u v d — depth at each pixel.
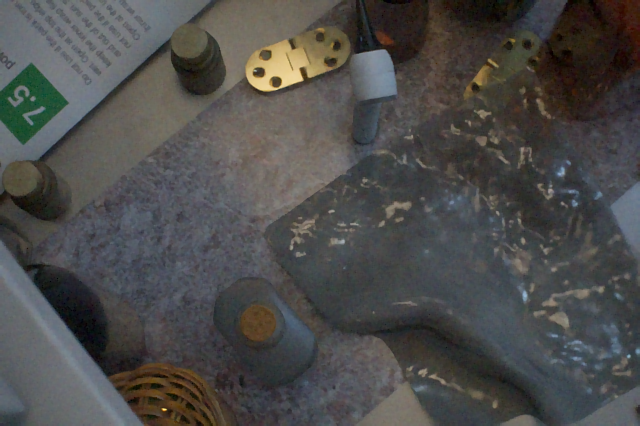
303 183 0.741
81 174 0.747
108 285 0.732
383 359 0.721
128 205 0.740
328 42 0.749
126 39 0.743
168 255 0.734
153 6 0.747
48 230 0.740
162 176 0.743
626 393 0.718
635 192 0.740
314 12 0.764
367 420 0.717
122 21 0.746
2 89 0.739
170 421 0.504
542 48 0.747
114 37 0.744
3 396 0.215
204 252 0.735
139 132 0.751
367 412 0.716
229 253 0.734
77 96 0.738
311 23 0.762
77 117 0.739
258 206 0.739
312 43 0.749
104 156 0.748
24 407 0.224
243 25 0.763
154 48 0.747
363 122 0.684
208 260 0.734
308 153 0.745
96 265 0.734
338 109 0.750
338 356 0.722
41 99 0.737
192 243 0.736
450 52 0.756
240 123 0.749
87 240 0.737
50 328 0.231
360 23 0.592
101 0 0.749
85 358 0.242
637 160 0.742
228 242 0.735
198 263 0.733
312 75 0.745
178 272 0.732
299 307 0.728
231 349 0.724
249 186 0.742
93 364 0.246
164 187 0.742
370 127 0.698
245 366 0.722
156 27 0.746
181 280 0.732
